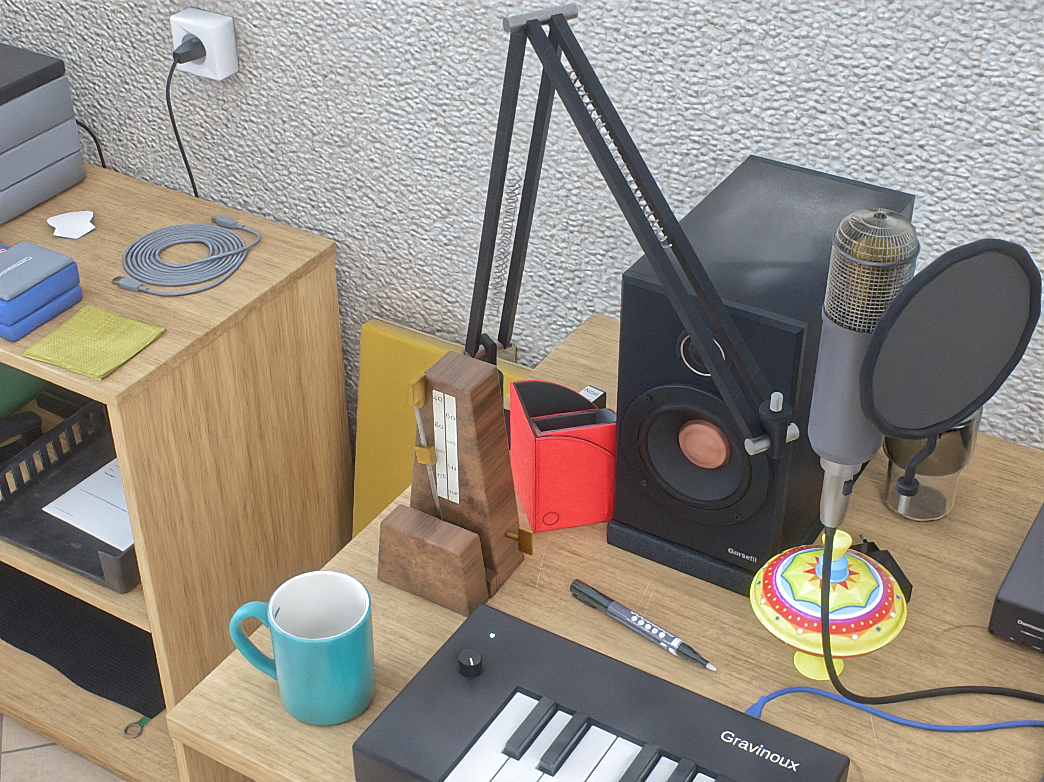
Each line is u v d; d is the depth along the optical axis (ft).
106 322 5.608
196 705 3.984
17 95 6.089
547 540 4.514
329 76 5.933
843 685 4.027
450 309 6.220
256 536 6.300
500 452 4.199
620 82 5.240
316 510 6.647
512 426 4.631
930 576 4.374
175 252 6.061
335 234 6.356
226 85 6.257
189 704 3.987
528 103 5.491
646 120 5.261
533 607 4.279
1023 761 3.812
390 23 5.642
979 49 4.518
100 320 5.619
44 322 5.621
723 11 4.898
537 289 5.915
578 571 4.401
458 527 4.209
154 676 7.094
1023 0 4.379
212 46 6.006
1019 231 4.739
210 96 6.338
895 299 2.691
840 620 3.818
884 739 3.873
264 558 6.402
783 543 4.219
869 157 4.884
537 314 5.981
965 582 4.352
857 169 4.928
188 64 6.127
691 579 4.370
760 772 3.598
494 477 4.196
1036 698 3.965
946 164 4.756
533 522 4.510
